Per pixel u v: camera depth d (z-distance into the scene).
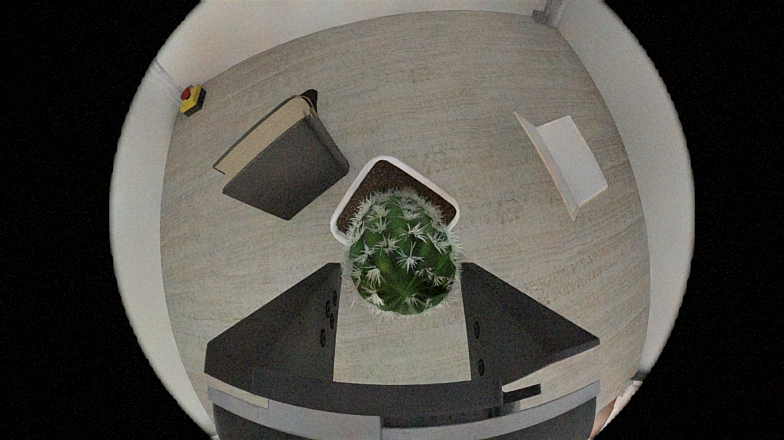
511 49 0.513
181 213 0.482
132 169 0.349
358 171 0.469
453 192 0.452
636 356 0.344
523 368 0.060
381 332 0.414
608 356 0.363
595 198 0.434
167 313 0.431
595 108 0.474
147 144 0.415
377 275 0.114
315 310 0.094
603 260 0.409
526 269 0.420
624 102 0.396
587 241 0.420
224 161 0.278
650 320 0.351
